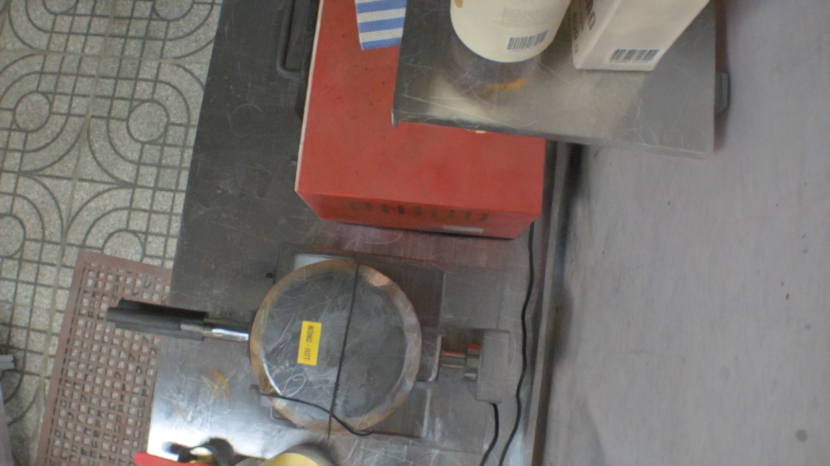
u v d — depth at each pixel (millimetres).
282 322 819
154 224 1941
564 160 1192
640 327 658
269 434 1055
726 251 478
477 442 956
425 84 484
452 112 481
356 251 1000
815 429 330
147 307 852
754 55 459
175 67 2008
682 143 475
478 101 482
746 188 456
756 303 421
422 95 483
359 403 804
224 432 1056
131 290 1907
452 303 984
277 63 904
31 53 2027
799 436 344
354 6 892
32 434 1859
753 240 436
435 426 960
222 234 1101
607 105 480
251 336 829
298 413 806
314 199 902
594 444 760
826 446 317
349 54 883
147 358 1879
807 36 384
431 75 485
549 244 1044
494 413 1054
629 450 634
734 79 492
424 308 982
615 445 681
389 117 869
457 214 908
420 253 1091
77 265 1924
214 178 1114
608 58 463
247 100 1132
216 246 1098
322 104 874
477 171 858
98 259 1923
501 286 988
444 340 977
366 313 818
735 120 485
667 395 558
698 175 551
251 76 1138
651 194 675
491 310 982
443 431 959
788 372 368
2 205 1958
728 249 475
